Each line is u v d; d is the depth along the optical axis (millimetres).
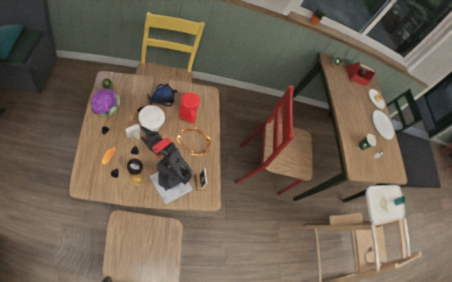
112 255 1112
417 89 2399
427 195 2906
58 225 1409
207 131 1291
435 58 1922
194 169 1177
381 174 1608
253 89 2532
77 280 1290
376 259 1280
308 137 1907
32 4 1311
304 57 2111
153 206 1035
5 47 1241
